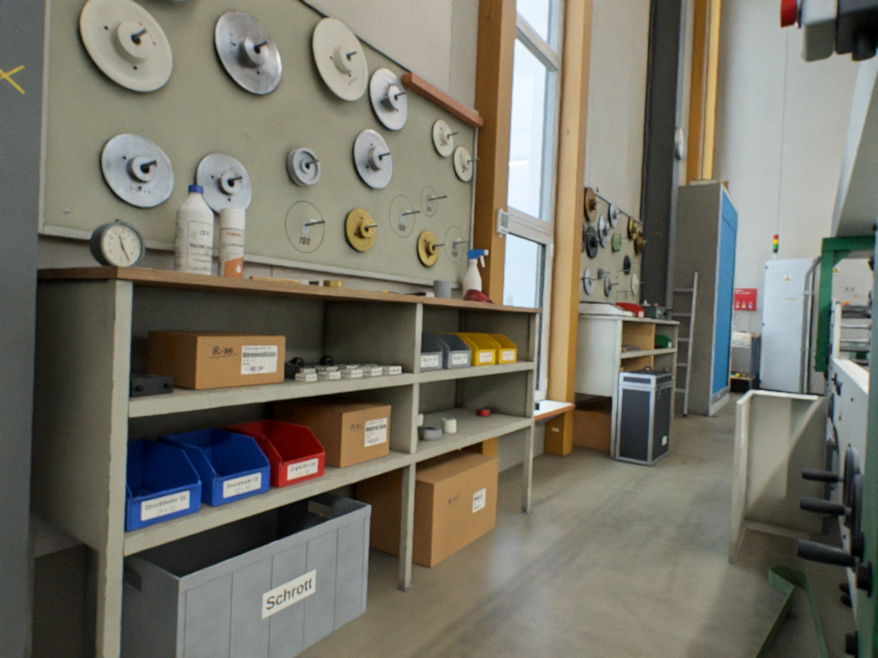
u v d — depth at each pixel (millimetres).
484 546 2153
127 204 1381
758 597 1834
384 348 1839
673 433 4656
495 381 2660
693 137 7342
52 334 1173
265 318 1784
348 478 1532
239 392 1225
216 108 1572
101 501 1019
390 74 2181
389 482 2049
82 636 1373
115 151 1342
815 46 439
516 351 2599
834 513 743
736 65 8392
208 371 1230
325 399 1806
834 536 2423
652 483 3128
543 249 3640
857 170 2485
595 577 1929
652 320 4341
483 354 2205
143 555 1477
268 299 1791
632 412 3568
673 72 5465
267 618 1331
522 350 2581
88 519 1072
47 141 1232
